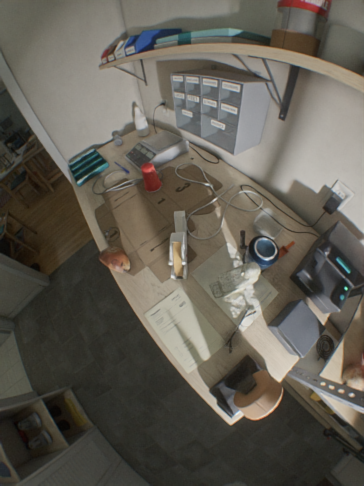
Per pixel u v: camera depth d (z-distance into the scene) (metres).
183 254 0.382
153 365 1.083
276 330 0.357
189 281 0.484
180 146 0.723
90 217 0.623
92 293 1.366
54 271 1.483
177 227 0.476
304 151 0.400
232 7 0.171
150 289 0.478
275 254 0.398
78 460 0.401
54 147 0.720
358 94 0.169
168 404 0.930
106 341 1.170
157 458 0.673
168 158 0.734
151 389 0.990
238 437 0.756
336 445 0.511
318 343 0.649
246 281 0.362
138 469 0.597
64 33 0.269
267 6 0.128
